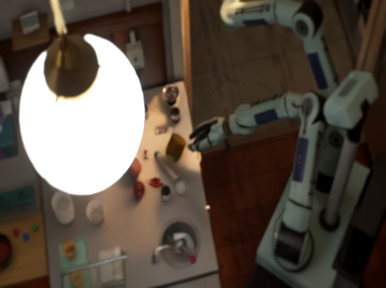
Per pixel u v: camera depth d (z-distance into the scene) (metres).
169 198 3.009
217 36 4.467
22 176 3.156
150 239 2.963
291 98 2.634
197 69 4.374
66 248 2.906
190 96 3.686
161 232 2.970
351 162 2.422
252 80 4.324
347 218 2.817
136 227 2.987
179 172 3.083
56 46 1.271
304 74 4.325
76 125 1.282
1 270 3.041
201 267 2.903
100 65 1.282
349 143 2.334
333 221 2.771
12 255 3.067
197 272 2.895
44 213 3.193
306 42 2.606
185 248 2.959
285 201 2.860
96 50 1.288
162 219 2.997
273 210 3.971
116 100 1.312
